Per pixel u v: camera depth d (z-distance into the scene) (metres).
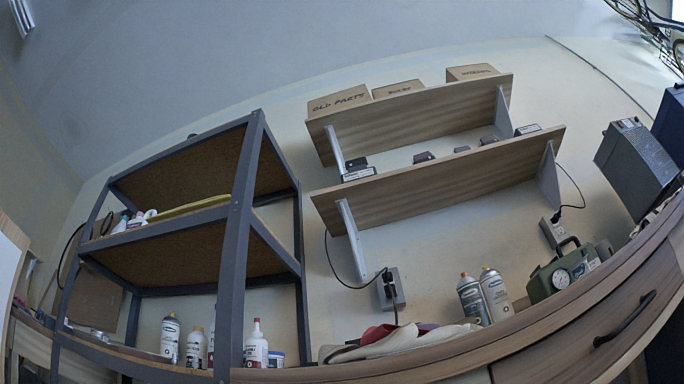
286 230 1.011
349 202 0.801
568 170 0.799
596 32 1.458
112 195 1.699
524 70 1.323
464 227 0.815
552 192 0.740
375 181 0.747
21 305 0.504
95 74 1.452
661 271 0.132
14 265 0.321
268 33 1.595
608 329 0.148
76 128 1.739
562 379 0.144
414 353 0.205
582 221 0.651
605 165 0.549
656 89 0.819
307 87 1.777
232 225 0.528
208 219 0.565
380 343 0.241
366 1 1.495
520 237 0.720
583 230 0.630
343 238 0.922
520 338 0.177
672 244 0.136
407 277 0.765
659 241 0.138
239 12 1.447
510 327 0.189
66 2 0.884
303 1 1.460
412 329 0.249
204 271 0.822
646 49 1.196
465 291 0.590
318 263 0.881
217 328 0.378
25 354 0.244
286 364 0.664
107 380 0.583
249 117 0.831
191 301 0.887
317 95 1.657
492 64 1.441
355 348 0.304
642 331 0.109
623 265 0.160
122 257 0.739
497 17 1.550
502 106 0.963
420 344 0.228
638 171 0.391
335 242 0.920
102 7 1.087
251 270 0.831
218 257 0.755
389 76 1.598
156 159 0.867
